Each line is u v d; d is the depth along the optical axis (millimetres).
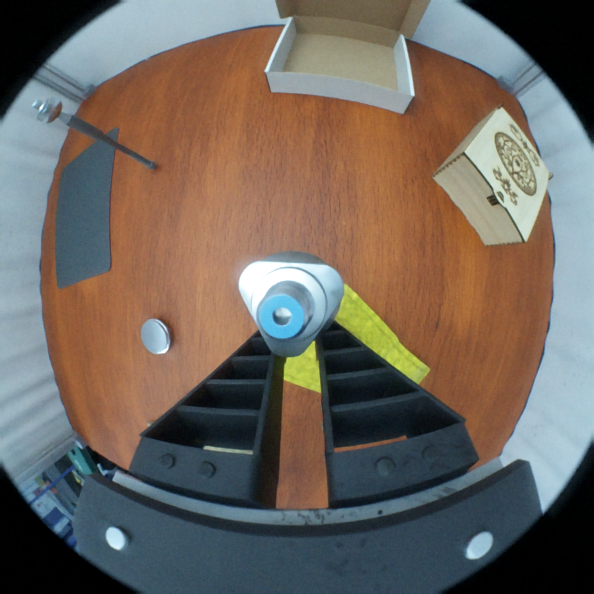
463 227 316
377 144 317
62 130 339
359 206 332
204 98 331
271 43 302
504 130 186
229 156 340
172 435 57
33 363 370
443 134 299
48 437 343
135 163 356
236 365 82
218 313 367
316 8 196
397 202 325
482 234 300
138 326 386
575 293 214
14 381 267
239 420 58
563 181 200
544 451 185
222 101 329
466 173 234
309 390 367
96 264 382
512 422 335
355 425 58
